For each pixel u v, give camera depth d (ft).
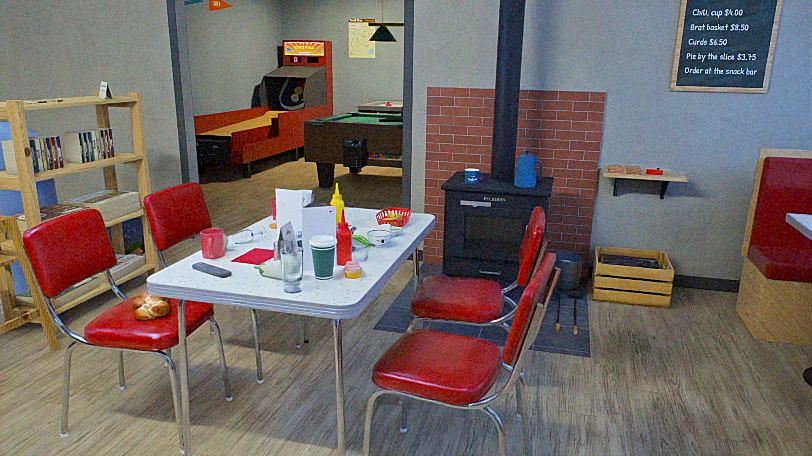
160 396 8.860
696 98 12.536
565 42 12.885
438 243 14.695
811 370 9.851
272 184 23.775
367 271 7.014
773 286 10.761
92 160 11.729
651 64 12.580
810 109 12.073
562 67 13.031
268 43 31.430
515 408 8.727
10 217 9.387
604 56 12.765
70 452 7.579
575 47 12.861
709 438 8.112
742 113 12.395
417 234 8.541
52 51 16.119
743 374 9.814
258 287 6.464
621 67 12.739
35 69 16.401
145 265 13.192
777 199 11.454
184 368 7.037
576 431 8.210
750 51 12.007
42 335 10.702
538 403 8.867
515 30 11.567
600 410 8.718
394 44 31.439
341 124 21.648
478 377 6.441
